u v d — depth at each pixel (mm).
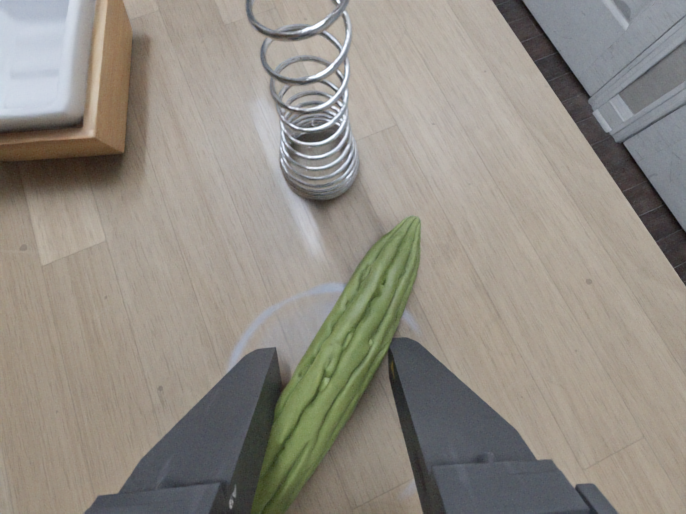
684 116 1072
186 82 204
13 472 155
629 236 183
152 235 182
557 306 174
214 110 200
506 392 164
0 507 151
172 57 209
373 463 156
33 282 175
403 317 172
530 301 174
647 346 169
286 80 100
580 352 168
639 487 154
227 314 172
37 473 155
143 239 181
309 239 181
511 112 200
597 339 170
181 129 197
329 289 175
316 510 152
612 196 188
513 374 166
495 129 198
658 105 1117
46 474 154
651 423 161
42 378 164
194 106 200
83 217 184
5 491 153
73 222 183
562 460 157
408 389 114
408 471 155
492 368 166
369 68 207
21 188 188
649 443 159
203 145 194
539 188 189
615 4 1133
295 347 168
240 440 97
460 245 181
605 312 173
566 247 181
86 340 169
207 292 174
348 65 114
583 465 156
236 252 180
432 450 89
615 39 1171
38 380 164
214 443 97
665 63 1062
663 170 1197
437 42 212
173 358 167
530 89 204
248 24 215
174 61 208
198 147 194
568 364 167
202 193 187
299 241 181
